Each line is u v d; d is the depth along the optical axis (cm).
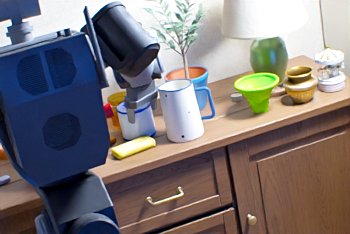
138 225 248.2
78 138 172.1
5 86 163.0
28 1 179.8
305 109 255.3
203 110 269.4
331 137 262.4
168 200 244.6
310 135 259.1
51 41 166.9
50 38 172.9
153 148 249.1
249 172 255.6
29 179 178.2
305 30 299.9
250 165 255.8
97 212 175.4
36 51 164.3
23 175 177.7
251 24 255.4
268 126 251.1
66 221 173.4
